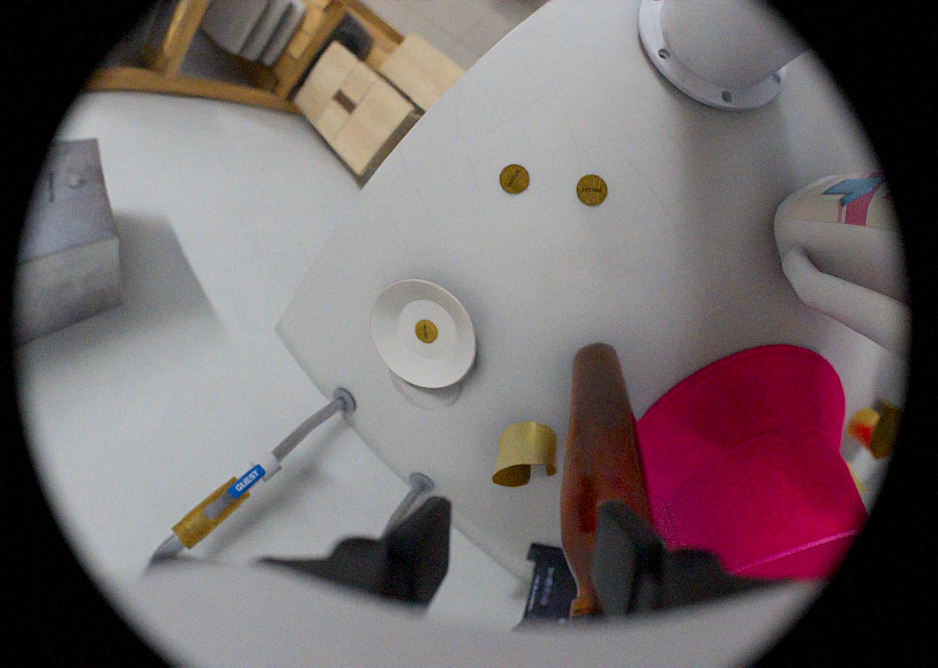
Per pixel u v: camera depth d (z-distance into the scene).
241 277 0.387
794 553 0.085
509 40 0.169
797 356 0.159
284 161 0.617
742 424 0.167
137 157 0.293
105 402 0.171
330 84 0.629
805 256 0.111
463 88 0.197
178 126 0.390
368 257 0.285
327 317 0.336
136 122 0.302
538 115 0.188
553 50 0.163
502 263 0.242
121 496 0.143
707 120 0.143
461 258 0.253
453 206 0.238
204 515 0.169
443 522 0.082
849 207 0.069
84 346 0.169
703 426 0.190
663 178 0.173
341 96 0.772
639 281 0.207
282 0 0.425
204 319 0.311
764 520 0.108
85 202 0.139
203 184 0.397
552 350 0.253
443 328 0.274
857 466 0.147
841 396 0.141
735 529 0.122
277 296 0.424
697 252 0.182
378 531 0.330
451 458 0.347
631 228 0.196
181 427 0.229
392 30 0.692
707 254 0.179
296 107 0.757
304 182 0.634
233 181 0.459
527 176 0.208
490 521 0.372
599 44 0.149
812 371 0.149
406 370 0.293
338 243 0.293
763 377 0.168
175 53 0.314
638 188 0.183
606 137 0.178
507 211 0.225
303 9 0.492
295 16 0.500
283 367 0.372
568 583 0.321
